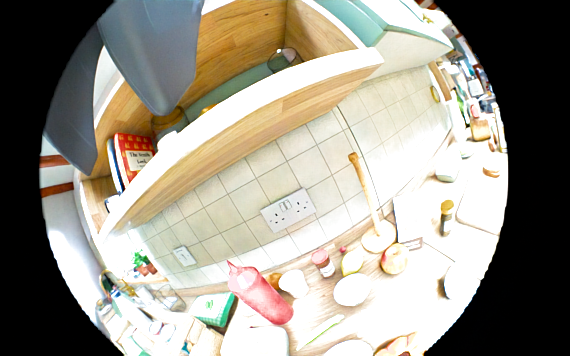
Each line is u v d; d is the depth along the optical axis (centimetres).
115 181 20.7
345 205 41.7
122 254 79.4
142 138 30.0
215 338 17.9
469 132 21.9
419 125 38.2
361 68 13.0
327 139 40.1
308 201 40.8
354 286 24.0
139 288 43.4
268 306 22.7
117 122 20.1
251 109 13.6
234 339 16.3
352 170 40.7
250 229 42.9
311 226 42.4
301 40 23.7
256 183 41.6
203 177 33.7
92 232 52.5
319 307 24.4
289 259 43.6
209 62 26.1
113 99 14.2
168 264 45.8
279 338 15.8
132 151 25.0
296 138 40.3
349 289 24.2
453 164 22.2
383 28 9.4
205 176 34.0
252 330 18.6
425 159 39.3
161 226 44.0
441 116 36.6
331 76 13.1
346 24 14.8
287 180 41.4
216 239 43.5
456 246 9.7
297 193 40.7
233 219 42.7
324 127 39.8
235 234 43.2
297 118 27.3
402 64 28.1
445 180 26.7
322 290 29.6
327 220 42.2
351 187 41.1
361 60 12.6
